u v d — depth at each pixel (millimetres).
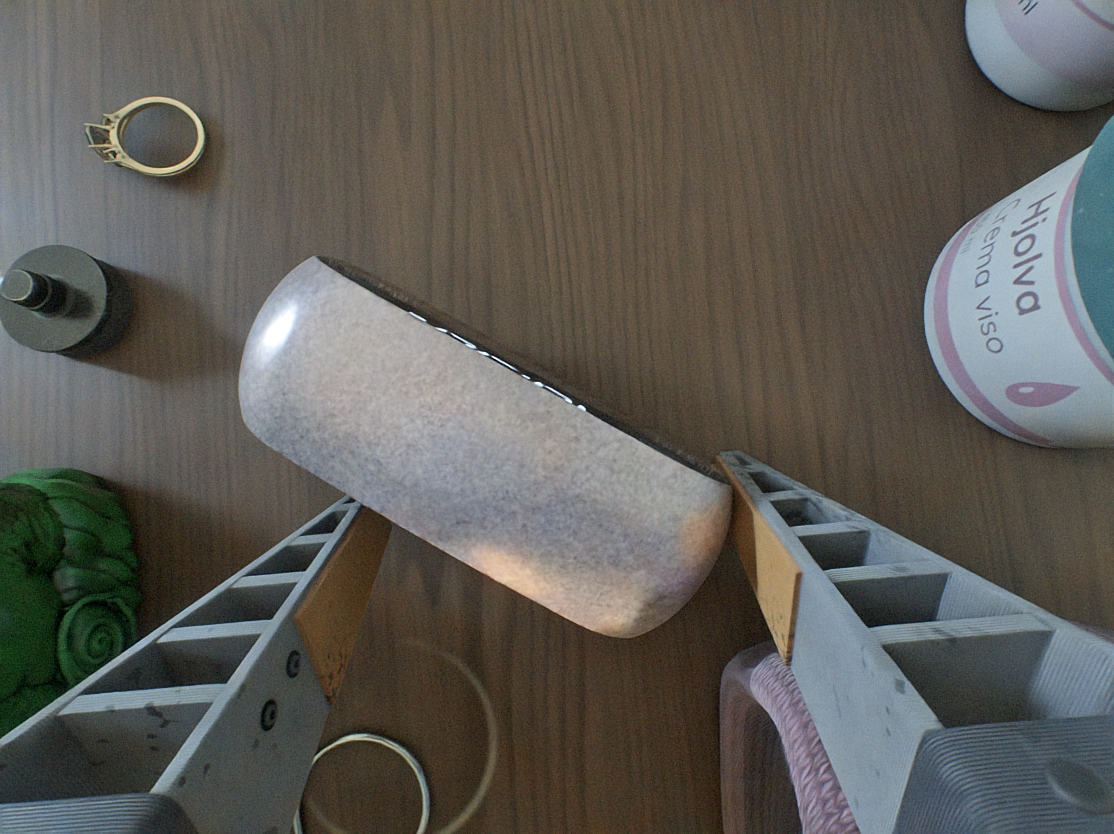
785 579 82
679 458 92
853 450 131
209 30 141
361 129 138
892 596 75
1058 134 139
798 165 138
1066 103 133
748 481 102
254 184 137
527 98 139
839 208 137
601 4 142
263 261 135
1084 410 105
